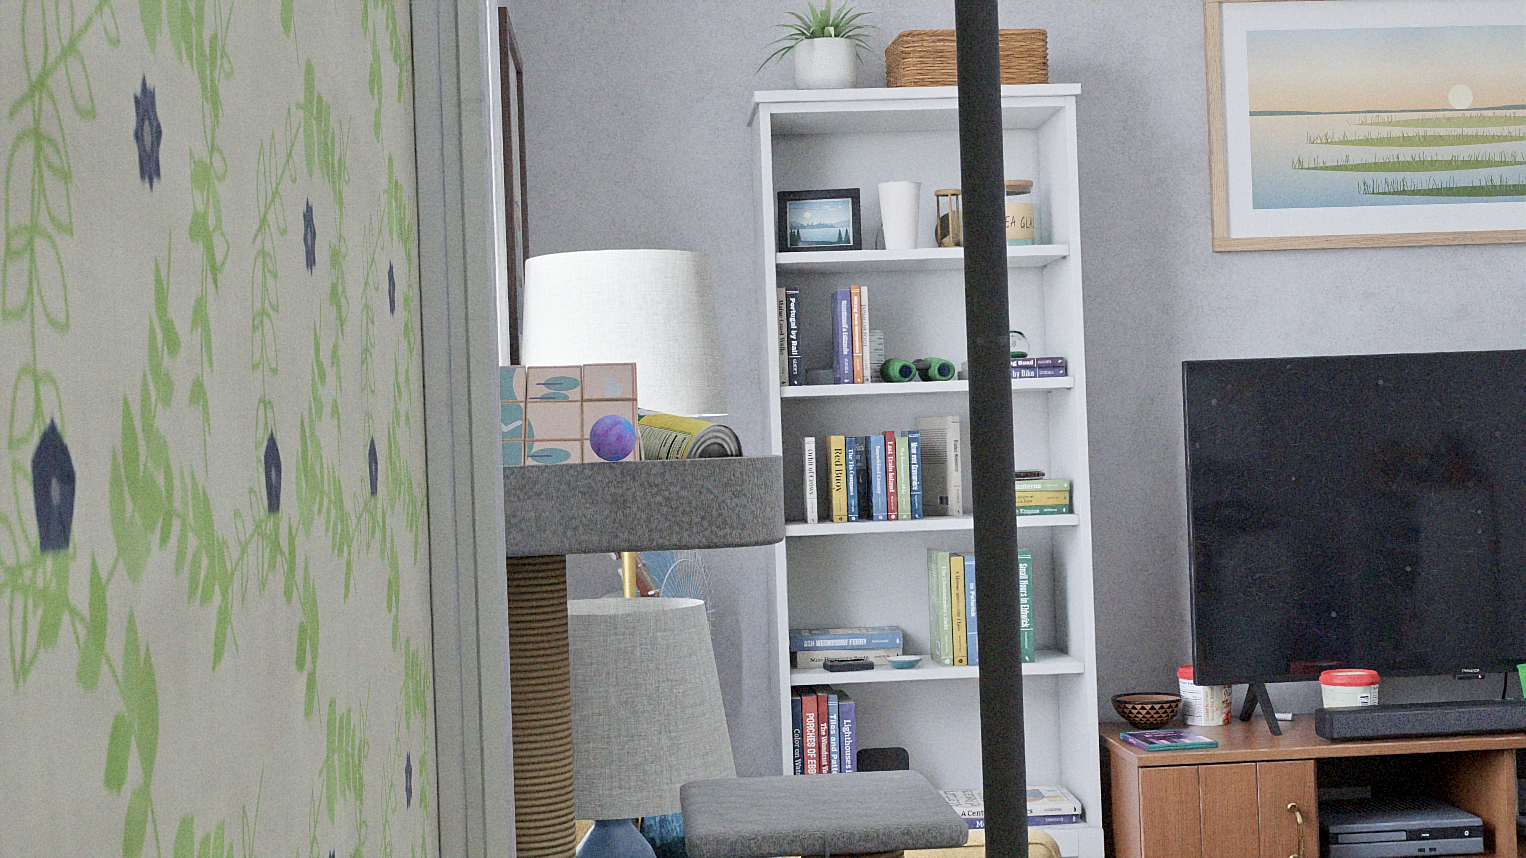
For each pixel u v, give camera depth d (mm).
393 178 744
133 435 350
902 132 4143
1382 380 3976
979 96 817
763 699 4149
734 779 1638
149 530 359
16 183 289
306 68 552
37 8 302
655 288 3109
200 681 396
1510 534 3992
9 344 283
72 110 319
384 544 682
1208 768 3691
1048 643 4155
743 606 4148
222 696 416
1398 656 3974
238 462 441
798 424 4123
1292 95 4225
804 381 4124
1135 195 4212
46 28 307
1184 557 4213
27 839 283
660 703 1995
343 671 581
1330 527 3967
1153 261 4214
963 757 4141
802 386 3863
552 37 4131
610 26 4139
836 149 4133
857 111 3869
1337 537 3967
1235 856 3693
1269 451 3959
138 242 359
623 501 1526
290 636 497
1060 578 4093
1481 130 4252
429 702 803
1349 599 3968
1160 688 4207
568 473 1523
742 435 4151
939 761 4137
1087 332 4203
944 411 4144
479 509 821
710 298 3208
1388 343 4247
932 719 4137
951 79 3906
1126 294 4209
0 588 275
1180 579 4212
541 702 1683
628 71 4141
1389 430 3977
